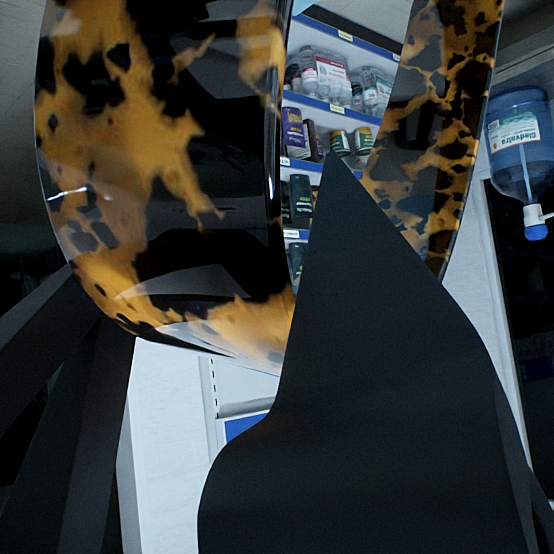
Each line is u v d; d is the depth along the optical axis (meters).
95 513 0.103
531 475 0.069
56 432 0.105
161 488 2.040
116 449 0.109
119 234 0.086
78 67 0.082
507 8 2.601
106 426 0.108
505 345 2.769
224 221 0.075
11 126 3.148
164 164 0.077
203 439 2.187
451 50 0.185
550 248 2.655
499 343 2.791
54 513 0.099
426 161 0.177
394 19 2.576
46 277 6.051
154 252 0.084
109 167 0.082
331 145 2.633
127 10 0.078
